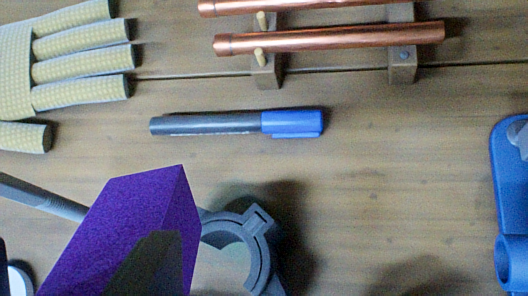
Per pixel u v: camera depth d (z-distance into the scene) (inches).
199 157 14.02
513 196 11.74
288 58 14.68
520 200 11.68
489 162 12.52
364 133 13.40
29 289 13.27
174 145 14.31
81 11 15.86
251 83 14.60
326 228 12.65
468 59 13.64
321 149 13.45
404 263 12.00
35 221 14.22
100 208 5.25
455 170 12.60
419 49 14.02
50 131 15.03
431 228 12.19
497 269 9.38
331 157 13.32
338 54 14.43
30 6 17.32
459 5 14.30
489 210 12.10
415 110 13.38
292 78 14.41
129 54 15.03
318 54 14.55
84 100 14.80
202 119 13.78
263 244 10.80
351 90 13.93
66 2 17.08
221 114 13.83
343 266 12.23
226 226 11.09
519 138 11.68
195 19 15.82
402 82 13.55
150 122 14.07
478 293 11.47
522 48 13.47
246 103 14.38
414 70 12.86
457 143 12.84
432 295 11.63
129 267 2.85
